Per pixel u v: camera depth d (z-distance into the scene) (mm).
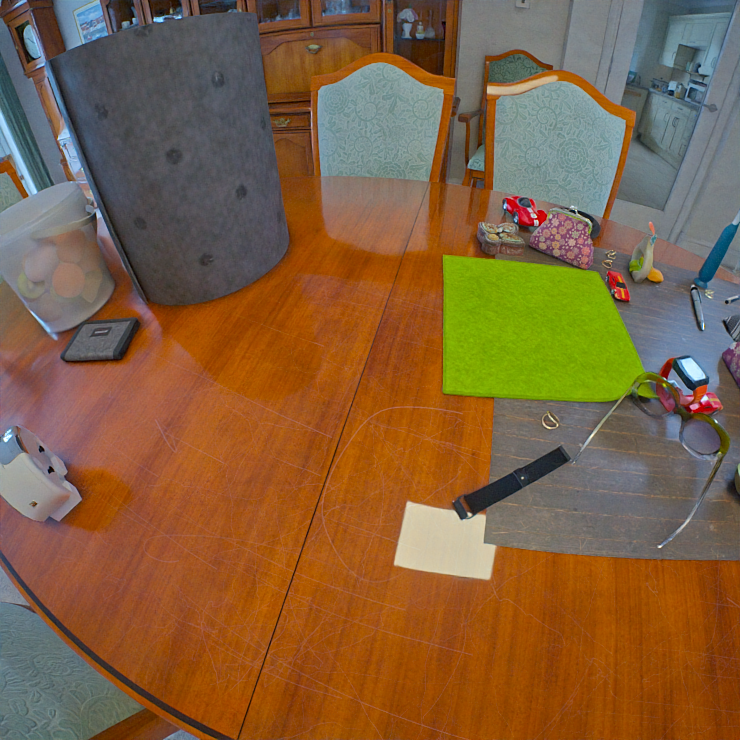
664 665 200
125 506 316
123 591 256
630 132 786
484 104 1927
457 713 201
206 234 477
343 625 254
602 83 1636
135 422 390
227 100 390
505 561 287
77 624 227
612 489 324
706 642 204
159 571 275
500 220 724
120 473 342
